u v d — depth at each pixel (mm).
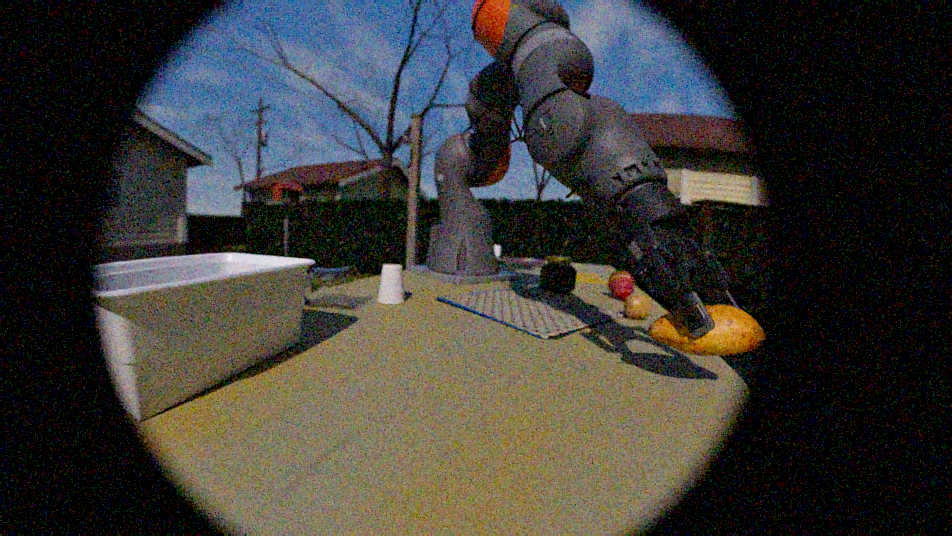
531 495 160
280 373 289
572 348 393
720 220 3254
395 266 583
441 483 169
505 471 179
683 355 367
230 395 241
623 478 168
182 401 221
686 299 250
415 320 487
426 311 543
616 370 327
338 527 134
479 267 891
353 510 145
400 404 251
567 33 444
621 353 377
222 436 189
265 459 175
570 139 351
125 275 274
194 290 216
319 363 318
